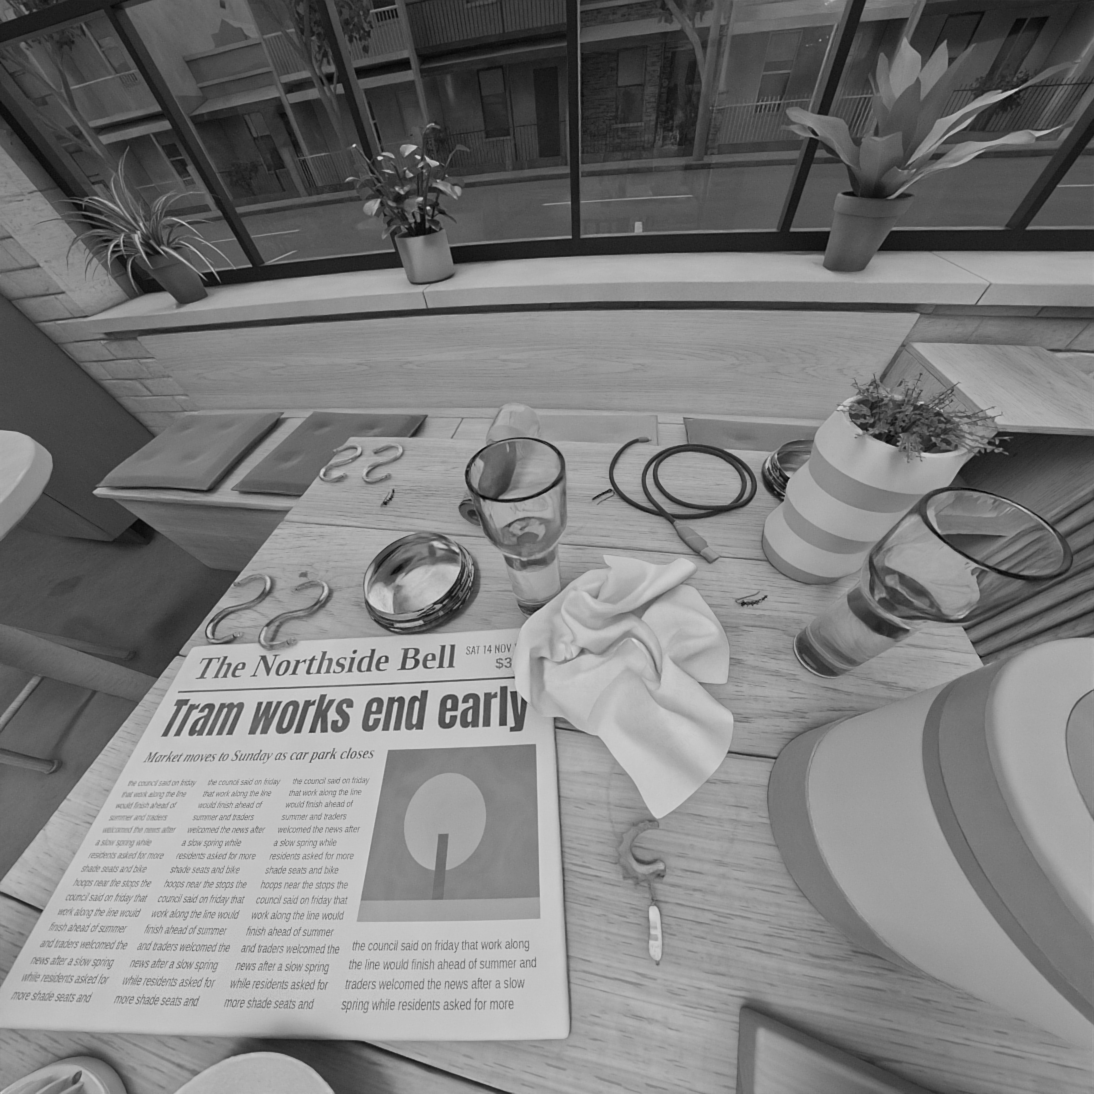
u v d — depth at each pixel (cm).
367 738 22.2
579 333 84.5
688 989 15.0
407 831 19.0
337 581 31.1
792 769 17.5
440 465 40.1
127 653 108.9
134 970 16.0
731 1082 13.3
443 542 32.3
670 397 93.4
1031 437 68.6
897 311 70.1
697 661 22.8
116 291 107.4
